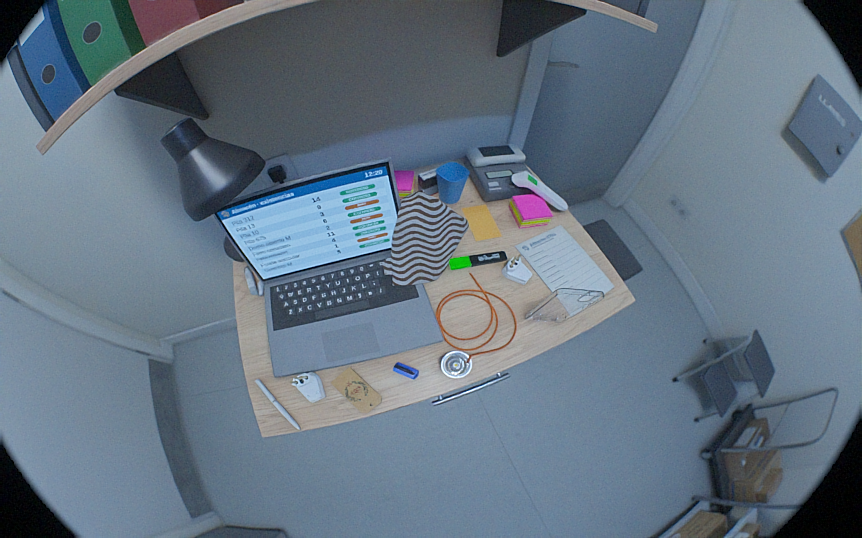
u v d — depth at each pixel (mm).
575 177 1318
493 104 635
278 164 570
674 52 616
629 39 567
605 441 874
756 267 745
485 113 656
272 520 660
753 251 753
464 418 1001
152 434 647
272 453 880
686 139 957
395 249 525
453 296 533
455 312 520
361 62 434
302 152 579
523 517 704
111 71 98
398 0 330
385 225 520
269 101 434
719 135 751
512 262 517
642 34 541
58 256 364
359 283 537
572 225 629
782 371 512
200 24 114
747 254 794
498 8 381
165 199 496
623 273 1341
